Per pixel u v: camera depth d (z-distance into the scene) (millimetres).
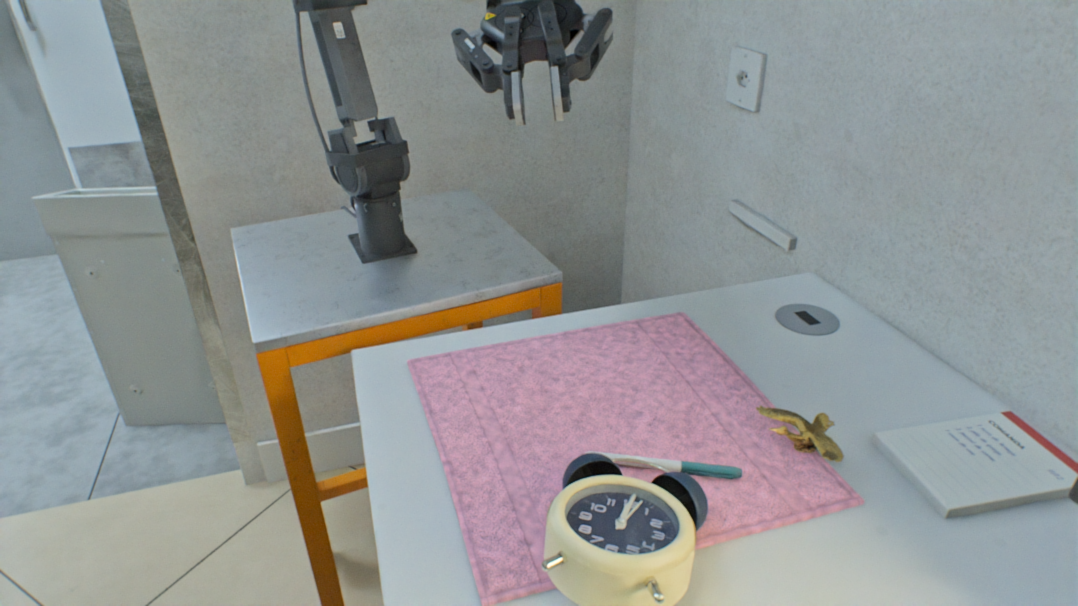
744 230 1135
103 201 1529
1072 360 642
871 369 766
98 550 1484
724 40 1104
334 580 1005
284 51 1235
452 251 992
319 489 1347
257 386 1534
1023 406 698
